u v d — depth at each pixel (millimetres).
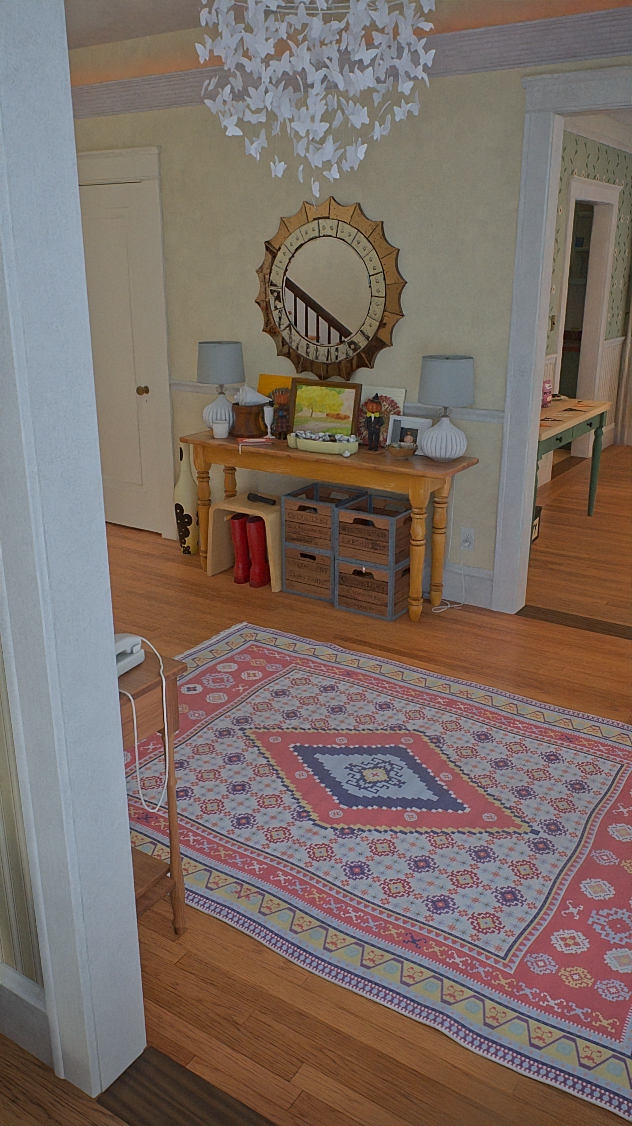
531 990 2084
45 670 1519
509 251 3869
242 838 2629
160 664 2031
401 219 4101
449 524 4392
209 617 4272
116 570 4915
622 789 2872
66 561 1497
